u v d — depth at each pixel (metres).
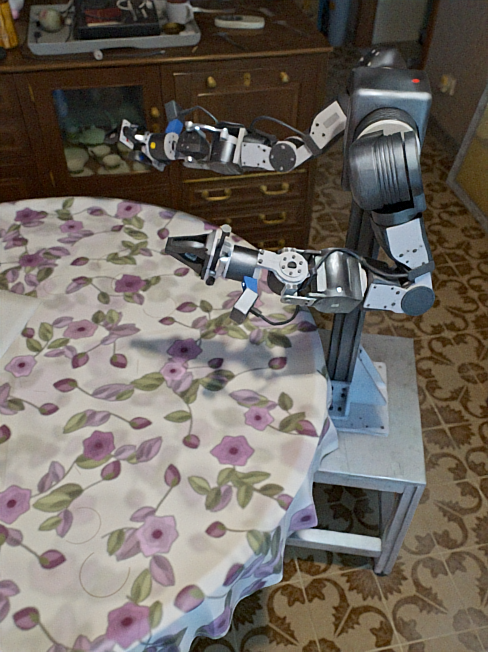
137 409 1.088
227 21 2.033
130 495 0.964
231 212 2.299
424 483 1.302
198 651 1.494
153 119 1.989
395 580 1.624
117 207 1.549
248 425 1.065
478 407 2.050
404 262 0.944
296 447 1.020
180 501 0.958
